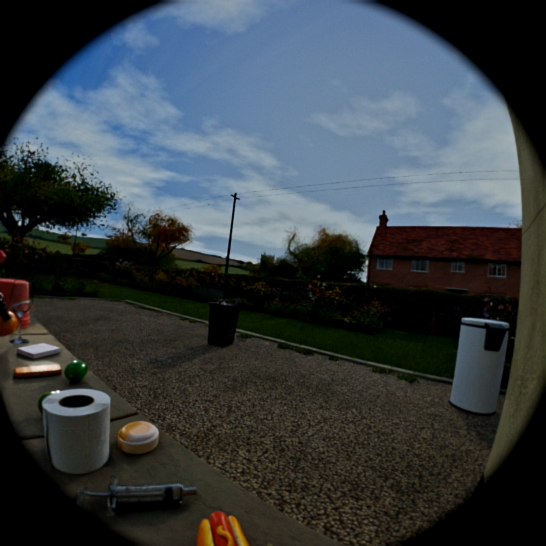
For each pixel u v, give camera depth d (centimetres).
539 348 41.7
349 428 144.1
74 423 32.0
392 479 99.8
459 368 184.7
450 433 140.8
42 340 89.2
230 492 34.6
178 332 354.2
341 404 177.6
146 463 37.9
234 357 266.2
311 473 102.3
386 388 218.0
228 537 21.9
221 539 21.9
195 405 152.7
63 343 227.8
